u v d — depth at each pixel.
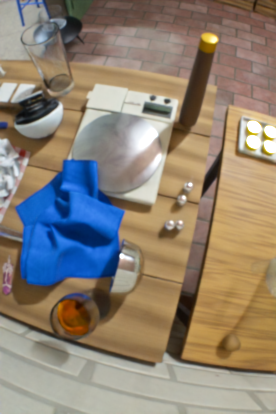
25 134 0.428
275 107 1.397
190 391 0.289
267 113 1.385
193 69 0.322
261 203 0.468
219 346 0.399
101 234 0.389
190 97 0.371
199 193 0.426
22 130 0.417
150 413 0.215
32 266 0.352
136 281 0.323
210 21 1.643
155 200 0.425
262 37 1.592
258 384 0.333
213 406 0.250
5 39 1.679
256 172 0.486
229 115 0.525
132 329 0.369
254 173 0.486
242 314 0.412
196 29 1.612
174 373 0.354
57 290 0.389
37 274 0.352
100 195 0.418
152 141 0.426
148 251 0.403
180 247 0.402
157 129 0.440
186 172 0.437
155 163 0.415
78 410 0.195
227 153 0.500
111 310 0.379
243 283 0.428
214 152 1.320
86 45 1.590
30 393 0.198
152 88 0.491
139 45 1.568
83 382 0.259
